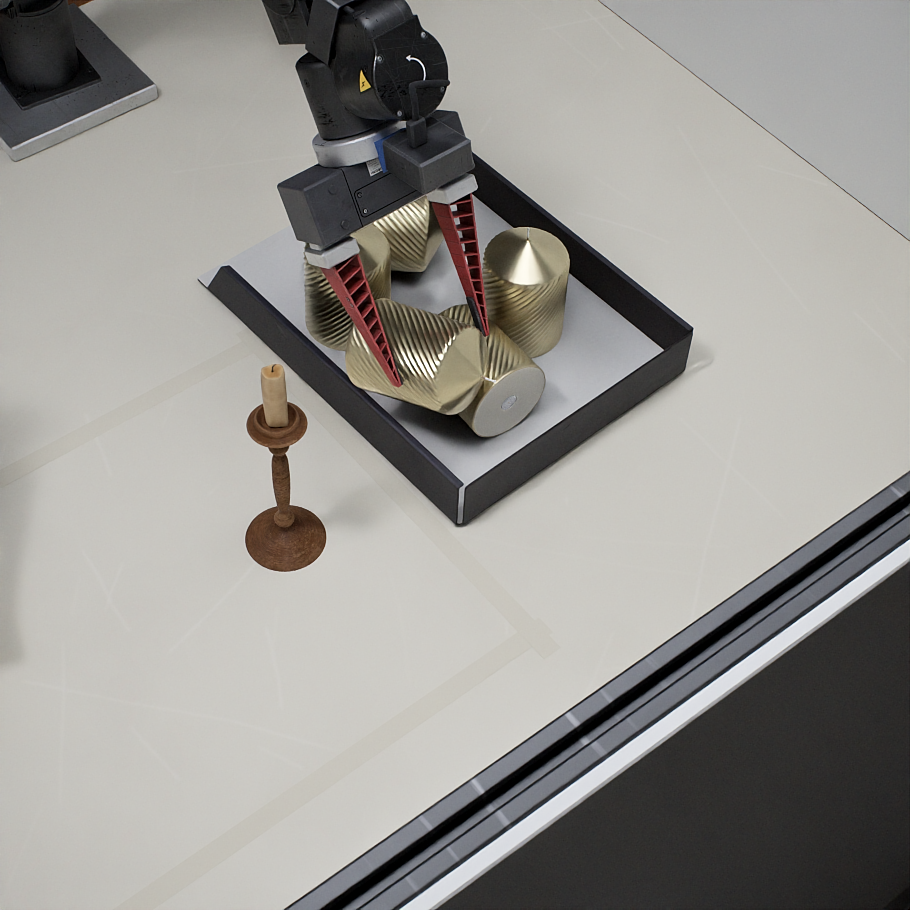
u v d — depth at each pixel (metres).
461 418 1.291
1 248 1.392
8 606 1.178
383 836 1.081
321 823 1.085
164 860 1.066
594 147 1.494
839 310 1.381
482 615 1.187
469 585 1.202
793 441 1.294
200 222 1.419
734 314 1.374
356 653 1.164
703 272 1.402
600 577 1.210
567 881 0.539
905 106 1.360
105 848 1.069
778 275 1.403
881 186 1.429
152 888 1.054
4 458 1.258
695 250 1.418
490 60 1.563
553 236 1.299
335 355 1.327
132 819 1.082
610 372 1.325
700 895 0.683
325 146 1.108
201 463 1.261
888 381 1.335
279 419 1.100
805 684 0.567
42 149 1.465
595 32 1.594
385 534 1.227
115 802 1.089
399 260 1.347
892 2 1.317
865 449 1.291
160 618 1.176
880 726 0.690
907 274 1.409
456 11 1.606
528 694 1.149
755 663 0.521
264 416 1.113
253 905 1.049
